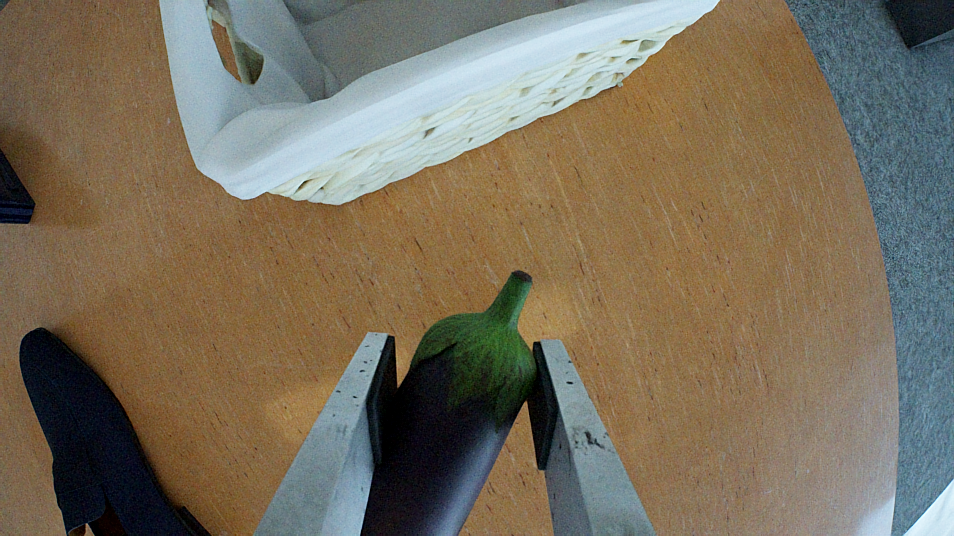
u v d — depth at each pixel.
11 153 0.262
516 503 0.282
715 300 0.281
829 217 0.282
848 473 0.291
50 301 0.269
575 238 0.277
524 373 0.104
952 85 1.211
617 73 0.246
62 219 0.267
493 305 0.111
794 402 0.286
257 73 0.191
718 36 0.275
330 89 0.238
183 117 0.129
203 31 0.137
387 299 0.276
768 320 0.283
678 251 0.279
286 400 0.277
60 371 0.237
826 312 0.284
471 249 0.276
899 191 1.213
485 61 0.132
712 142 0.278
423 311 0.277
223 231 0.272
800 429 0.287
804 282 0.283
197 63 0.133
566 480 0.081
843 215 0.282
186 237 0.271
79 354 0.271
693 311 0.281
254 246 0.273
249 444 0.277
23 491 0.273
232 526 0.279
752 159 0.279
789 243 0.281
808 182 0.281
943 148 1.217
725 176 0.279
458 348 0.102
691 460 0.285
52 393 0.227
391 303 0.276
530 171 0.276
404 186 0.274
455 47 0.131
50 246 0.267
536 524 0.283
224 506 0.278
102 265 0.270
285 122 0.138
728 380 0.283
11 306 0.267
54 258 0.268
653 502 0.285
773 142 0.279
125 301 0.271
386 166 0.231
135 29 0.264
